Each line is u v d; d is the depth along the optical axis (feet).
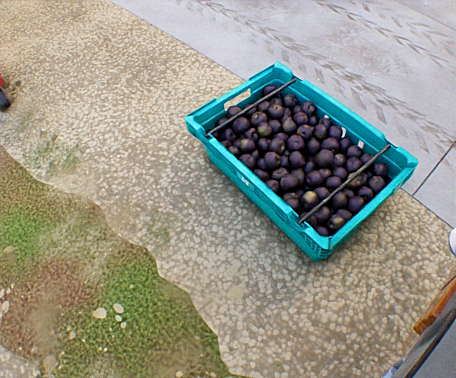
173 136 4.658
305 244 3.421
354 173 3.338
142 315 3.398
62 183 4.394
